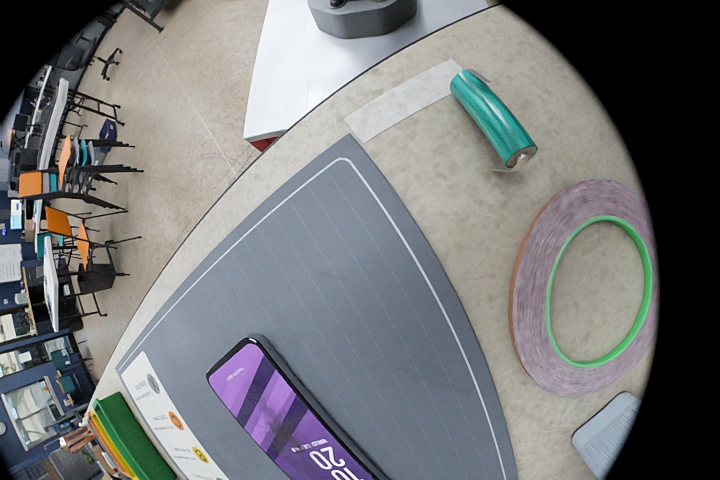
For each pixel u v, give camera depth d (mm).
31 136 2347
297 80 227
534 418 74
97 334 2690
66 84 909
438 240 83
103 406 242
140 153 1484
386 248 90
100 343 2701
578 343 61
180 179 1313
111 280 1964
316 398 118
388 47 173
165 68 1233
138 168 1518
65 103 917
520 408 77
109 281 1948
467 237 78
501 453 80
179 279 150
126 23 1482
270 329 121
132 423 265
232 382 131
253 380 123
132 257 1734
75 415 2618
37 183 919
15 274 2652
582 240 55
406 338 93
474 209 75
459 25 51
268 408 122
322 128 92
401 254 88
